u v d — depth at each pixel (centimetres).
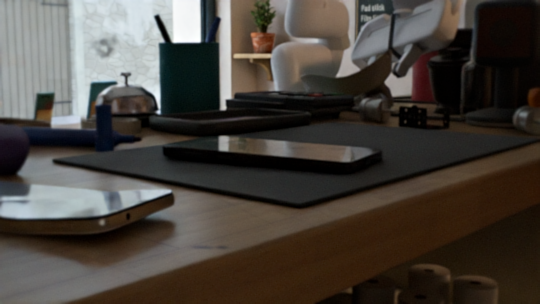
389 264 38.2
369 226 36.2
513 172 50.9
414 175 46.3
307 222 33.7
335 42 159.6
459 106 94.7
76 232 30.0
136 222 33.7
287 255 31.1
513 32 76.6
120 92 77.8
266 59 349.9
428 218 41.2
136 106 77.5
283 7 345.2
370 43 106.9
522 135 70.3
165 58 85.1
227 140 55.7
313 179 43.7
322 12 153.9
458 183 44.3
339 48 160.5
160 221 33.9
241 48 351.6
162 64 85.7
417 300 86.4
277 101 88.6
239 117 83.3
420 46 98.5
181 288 26.3
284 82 157.8
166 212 35.8
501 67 79.6
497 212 49.2
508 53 77.2
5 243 29.9
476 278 94.9
